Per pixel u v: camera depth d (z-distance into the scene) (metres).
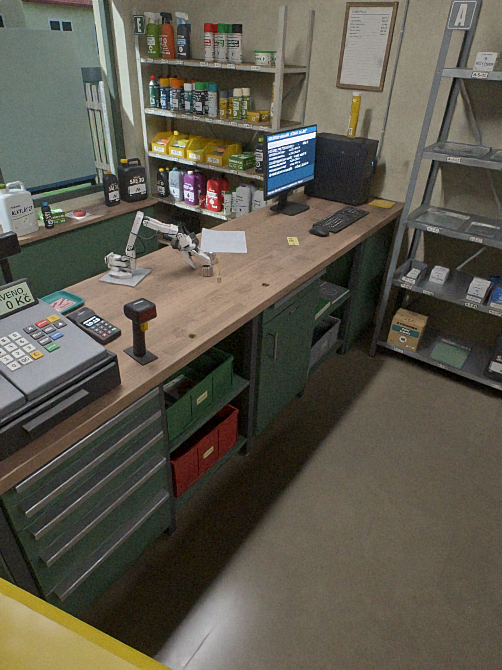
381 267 2.965
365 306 2.979
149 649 1.488
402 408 2.539
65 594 1.277
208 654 1.482
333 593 1.663
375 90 2.591
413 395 2.639
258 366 1.908
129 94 3.268
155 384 1.275
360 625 1.574
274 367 2.028
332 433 2.354
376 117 2.668
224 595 1.642
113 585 1.657
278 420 2.420
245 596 1.642
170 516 1.712
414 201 2.753
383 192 2.840
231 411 1.987
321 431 2.363
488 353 2.792
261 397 2.026
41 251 2.857
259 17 2.815
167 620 1.564
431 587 1.695
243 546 1.805
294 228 2.317
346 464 2.182
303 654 1.492
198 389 1.641
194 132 3.502
